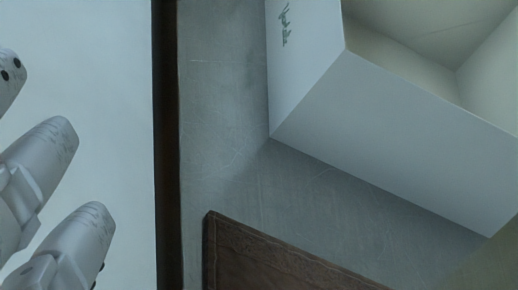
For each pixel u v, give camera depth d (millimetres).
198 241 815
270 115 955
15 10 663
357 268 893
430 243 967
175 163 865
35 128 267
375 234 933
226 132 913
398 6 1128
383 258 919
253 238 843
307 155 952
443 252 969
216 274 797
